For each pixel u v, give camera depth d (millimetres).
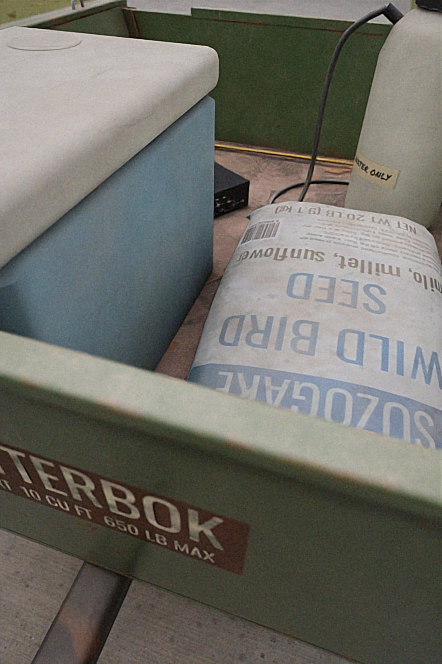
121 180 410
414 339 535
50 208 317
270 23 1008
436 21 666
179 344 654
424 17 677
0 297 303
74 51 522
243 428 195
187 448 233
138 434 239
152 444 242
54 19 869
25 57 497
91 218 371
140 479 276
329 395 471
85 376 214
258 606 368
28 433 283
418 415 466
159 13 1065
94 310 412
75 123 354
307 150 1168
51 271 335
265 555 294
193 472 248
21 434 288
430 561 232
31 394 217
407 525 216
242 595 363
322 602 318
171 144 488
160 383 212
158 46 551
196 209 619
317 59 1026
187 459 241
